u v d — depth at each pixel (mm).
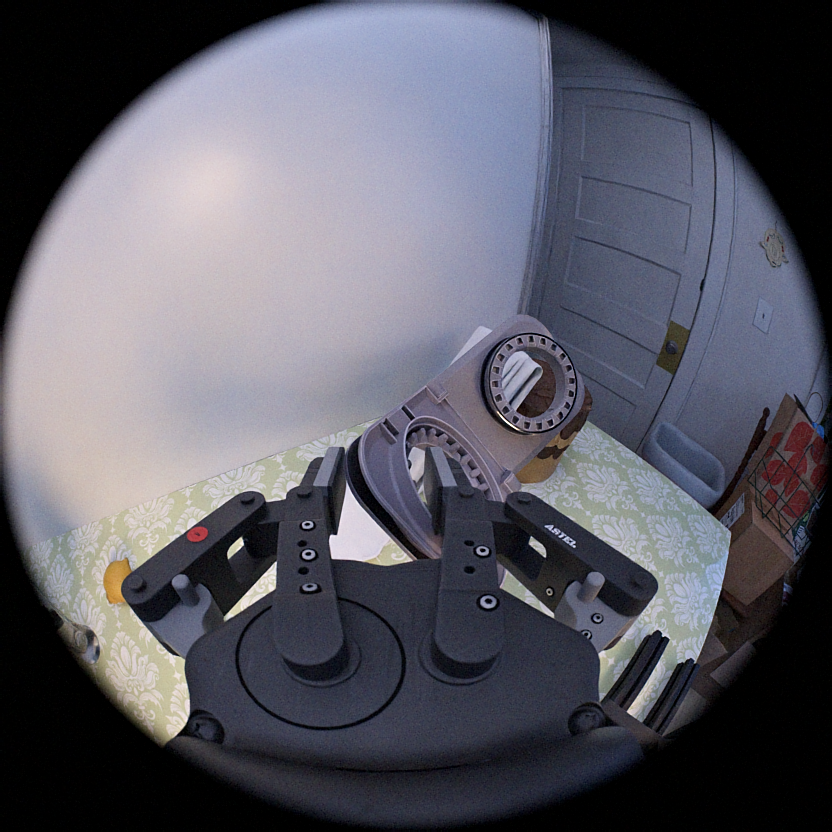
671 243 805
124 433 279
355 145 280
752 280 512
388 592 58
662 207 756
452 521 74
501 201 462
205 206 225
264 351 374
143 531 296
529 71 280
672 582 278
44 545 167
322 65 170
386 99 249
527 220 525
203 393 343
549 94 320
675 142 494
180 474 367
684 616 225
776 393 531
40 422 160
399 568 66
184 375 314
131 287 213
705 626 194
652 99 408
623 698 148
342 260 373
